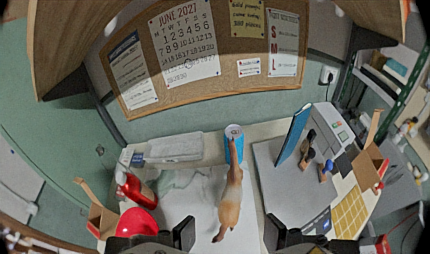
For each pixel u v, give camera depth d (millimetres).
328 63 270
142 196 256
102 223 165
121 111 433
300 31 226
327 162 172
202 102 440
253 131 469
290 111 472
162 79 359
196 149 460
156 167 434
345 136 168
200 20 248
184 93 401
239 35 278
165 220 282
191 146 475
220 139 477
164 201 329
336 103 336
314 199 173
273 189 245
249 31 267
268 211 212
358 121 263
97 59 241
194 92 401
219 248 212
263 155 322
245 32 270
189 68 344
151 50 287
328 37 193
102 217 178
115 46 237
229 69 352
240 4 213
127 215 223
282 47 283
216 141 474
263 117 494
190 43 292
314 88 375
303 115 176
